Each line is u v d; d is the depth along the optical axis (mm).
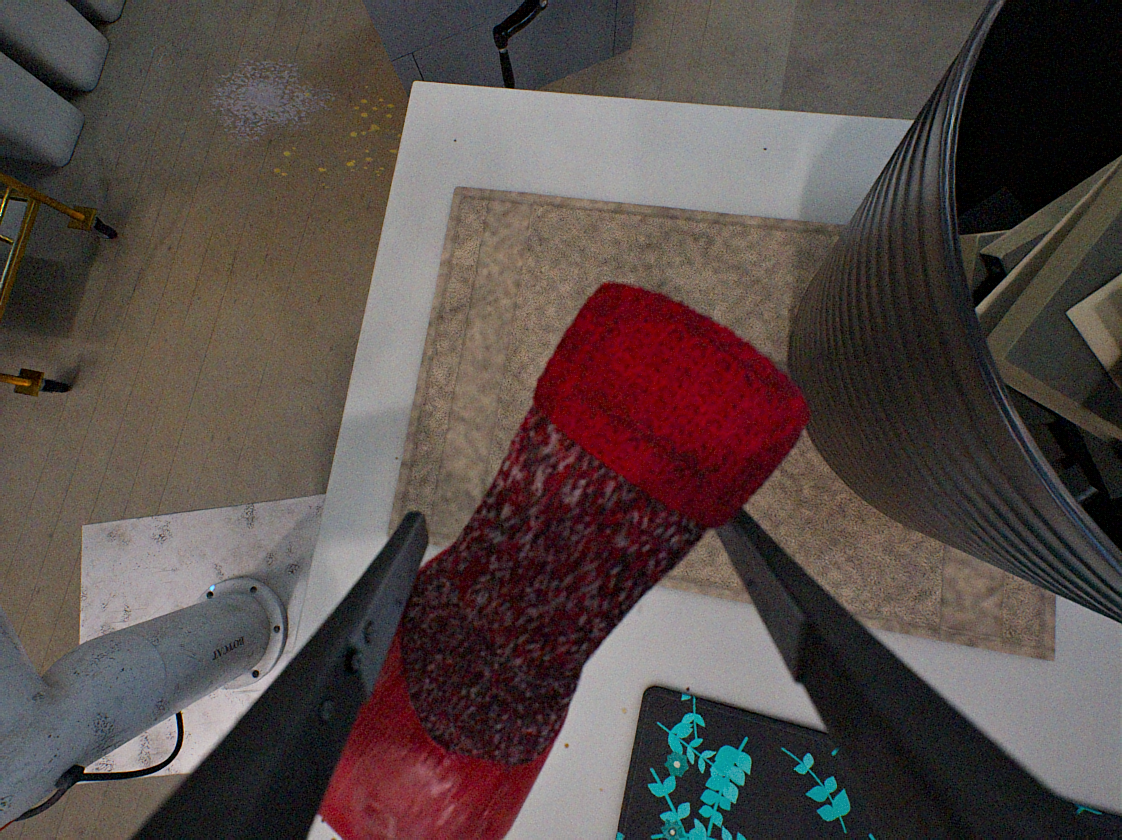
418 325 426
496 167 441
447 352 416
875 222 233
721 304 402
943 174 172
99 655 408
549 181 435
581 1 1087
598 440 96
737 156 424
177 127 1346
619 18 1166
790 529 374
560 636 104
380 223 1257
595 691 374
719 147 426
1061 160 332
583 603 100
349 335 1222
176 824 56
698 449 93
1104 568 156
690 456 93
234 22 1378
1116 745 342
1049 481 156
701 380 91
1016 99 291
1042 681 351
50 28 1255
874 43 1215
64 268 1313
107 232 1269
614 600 102
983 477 187
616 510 96
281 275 1259
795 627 82
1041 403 258
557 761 369
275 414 1209
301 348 1227
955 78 177
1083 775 341
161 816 57
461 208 433
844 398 281
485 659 110
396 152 1281
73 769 358
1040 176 346
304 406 1205
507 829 124
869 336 235
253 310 1252
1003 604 356
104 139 1359
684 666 371
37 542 1212
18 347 1291
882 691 66
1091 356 214
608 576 99
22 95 1226
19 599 1196
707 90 1234
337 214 1270
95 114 1373
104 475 1223
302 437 1195
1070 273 206
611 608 103
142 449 1224
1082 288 207
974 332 163
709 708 362
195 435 1218
